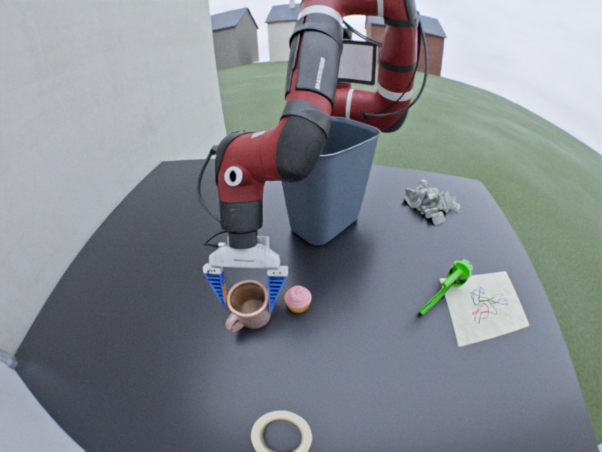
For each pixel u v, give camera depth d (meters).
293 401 0.368
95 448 0.205
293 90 0.301
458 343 0.417
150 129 1.134
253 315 0.442
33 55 0.310
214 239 0.716
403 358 0.418
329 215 0.592
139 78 0.920
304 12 0.303
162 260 0.650
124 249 0.683
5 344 0.296
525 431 0.197
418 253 0.641
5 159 0.332
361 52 0.597
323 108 0.310
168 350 0.438
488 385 0.315
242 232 0.416
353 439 0.296
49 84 0.427
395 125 0.634
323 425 0.325
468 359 0.380
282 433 0.314
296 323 0.506
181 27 1.076
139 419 0.294
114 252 0.672
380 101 0.583
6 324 0.320
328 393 0.378
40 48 0.324
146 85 0.992
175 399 0.349
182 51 1.188
